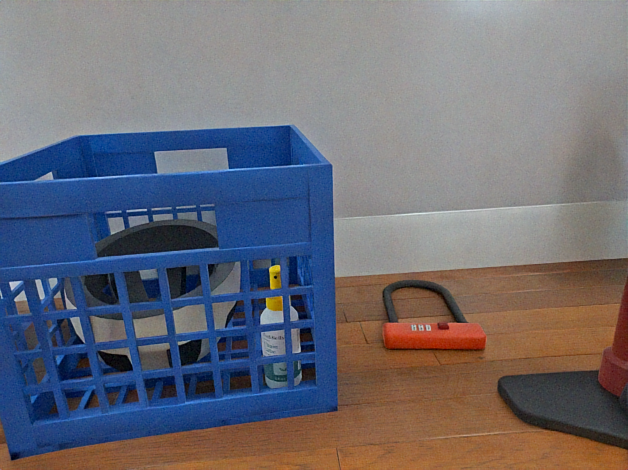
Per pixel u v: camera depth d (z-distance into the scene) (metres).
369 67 0.722
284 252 0.435
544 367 0.566
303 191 0.417
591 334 0.630
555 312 0.686
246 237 0.426
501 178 0.802
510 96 0.755
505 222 0.816
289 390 0.490
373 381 0.552
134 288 0.666
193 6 0.674
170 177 0.397
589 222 0.829
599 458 0.444
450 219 0.809
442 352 0.601
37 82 0.693
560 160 0.800
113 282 0.658
